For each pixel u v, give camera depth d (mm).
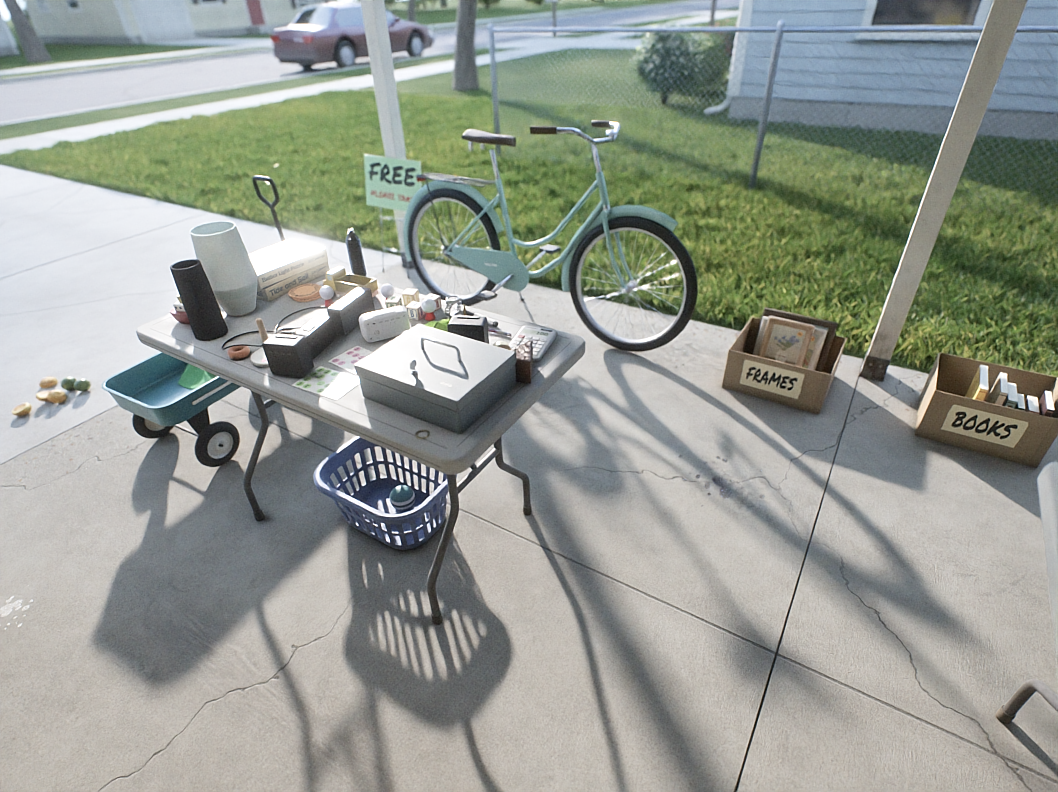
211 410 2679
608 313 3333
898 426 2419
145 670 1648
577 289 2977
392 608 1787
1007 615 1697
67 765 1449
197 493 2232
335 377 1482
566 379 2790
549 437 2437
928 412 2295
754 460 2278
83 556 1996
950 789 1342
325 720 1518
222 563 1951
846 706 1502
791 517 2032
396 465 2168
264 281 1839
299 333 1525
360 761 1434
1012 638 1639
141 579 1908
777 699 1523
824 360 2679
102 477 2326
